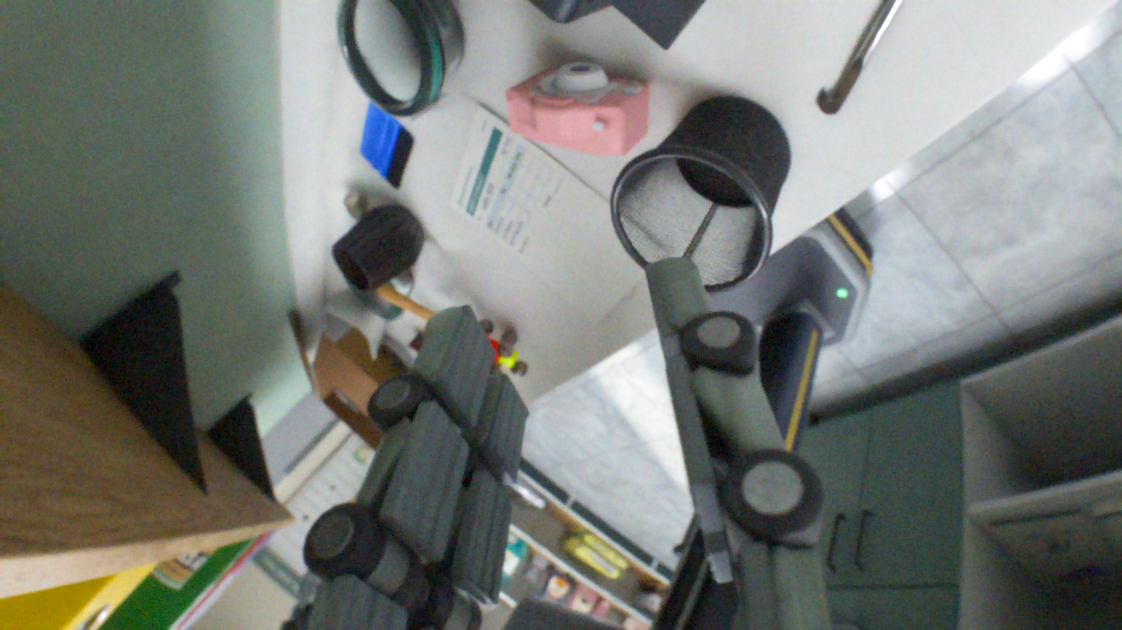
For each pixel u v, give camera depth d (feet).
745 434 0.233
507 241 1.630
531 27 1.093
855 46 0.777
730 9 0.852
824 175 0.953
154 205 1.279
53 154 0.836
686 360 0.303
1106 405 3.123
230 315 2.223
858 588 3.190
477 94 1.307
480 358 0.404
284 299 2.709
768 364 3.449
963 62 0.692
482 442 0.385
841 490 4.151
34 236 0.901
